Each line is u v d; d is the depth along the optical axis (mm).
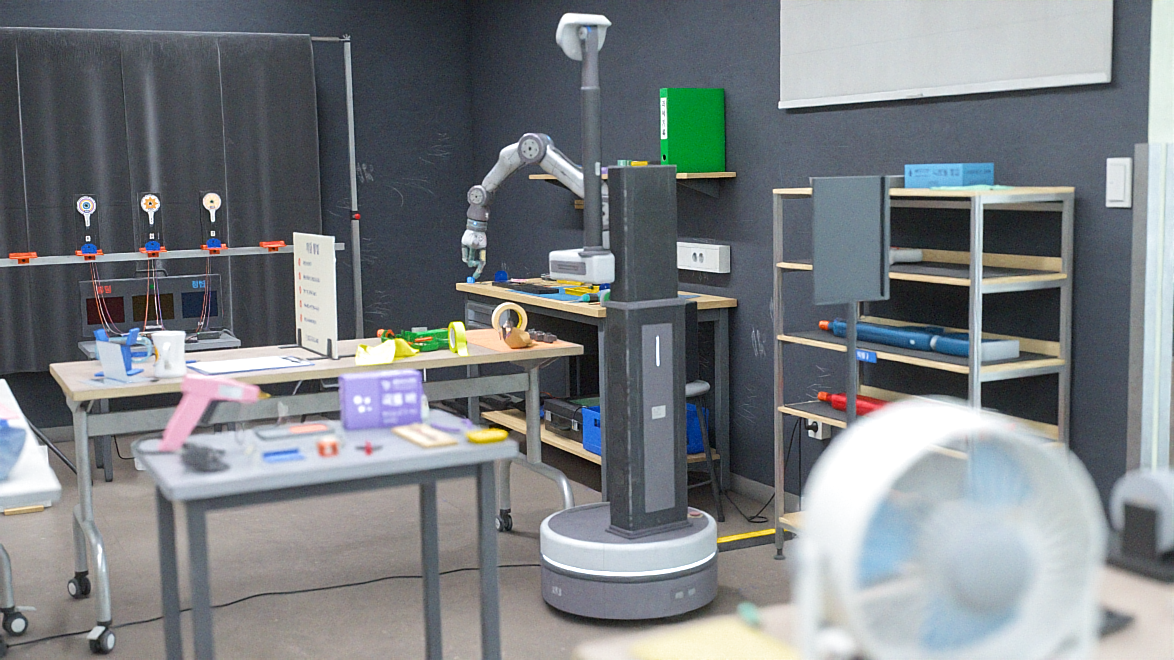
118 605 4025
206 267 6508
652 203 3709
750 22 4904
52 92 6160
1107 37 3446
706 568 3796
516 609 3906
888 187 3356
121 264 6380
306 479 2437
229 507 2419
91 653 3624
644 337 3712
